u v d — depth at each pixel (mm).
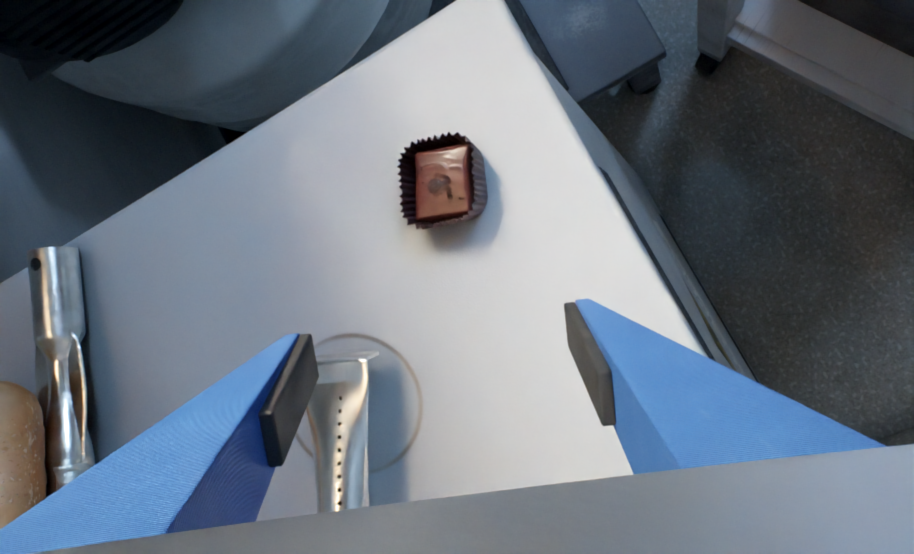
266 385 115
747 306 1196
